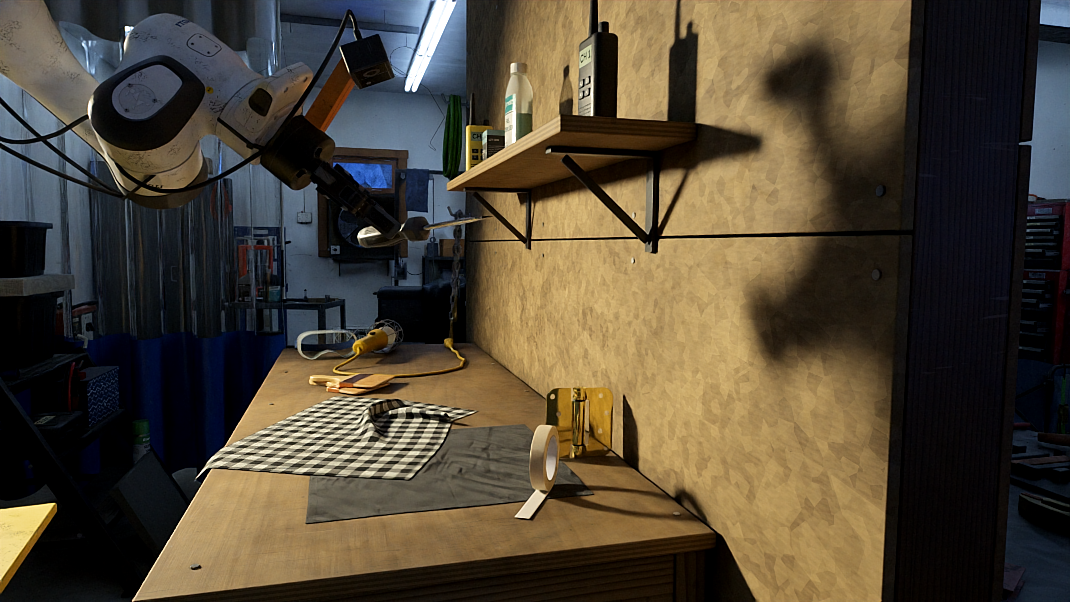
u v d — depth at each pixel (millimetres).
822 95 568
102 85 681
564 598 705
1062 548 811
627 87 958
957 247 505
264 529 726
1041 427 3604
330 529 727
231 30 3274
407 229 748
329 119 780
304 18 4494
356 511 775
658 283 870
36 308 2548
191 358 3334
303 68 730
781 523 628
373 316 6848
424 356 1858
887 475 504
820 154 571
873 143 513
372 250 6772
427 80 6227
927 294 500
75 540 2253
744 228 681
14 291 2405
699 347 771
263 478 883
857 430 533
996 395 526
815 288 579
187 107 702
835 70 552
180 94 694
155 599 583
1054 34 4296
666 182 845
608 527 739
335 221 6474
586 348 1136
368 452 991
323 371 1626
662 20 851
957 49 491
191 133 726
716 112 730
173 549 677
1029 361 4077
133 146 682
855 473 536
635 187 936
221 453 983
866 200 521
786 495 621
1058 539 836
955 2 487
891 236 498
